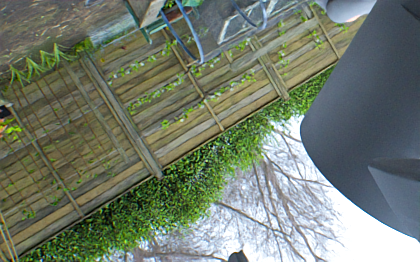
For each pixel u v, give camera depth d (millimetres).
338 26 8514
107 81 7108
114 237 7783
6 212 6704
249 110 7911
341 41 8516
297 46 8247
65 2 4678
